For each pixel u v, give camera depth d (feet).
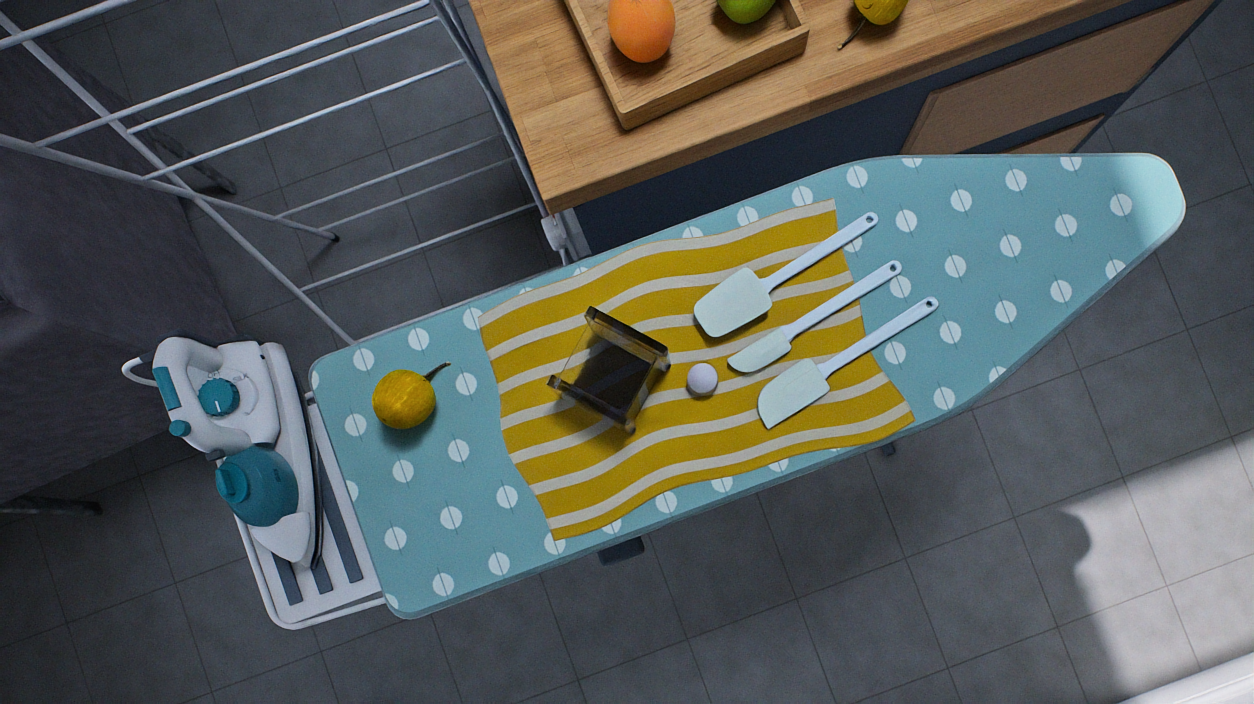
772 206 2.585
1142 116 5.524
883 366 2.554
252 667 5.410
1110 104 3.530
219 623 5.428
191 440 2.202
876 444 2.555
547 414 2.562
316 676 5.402
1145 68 3.214
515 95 2.511
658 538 5.419
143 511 5.473
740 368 2.523
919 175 2.583
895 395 2.546
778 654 5.370
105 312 3.425
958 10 2.507
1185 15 2.853
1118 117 5.526
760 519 5.417
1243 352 5.433
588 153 2.499
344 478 2.570
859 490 5.419
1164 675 5.331
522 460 2.549
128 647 5.428
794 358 2.559
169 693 5.408
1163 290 5.461
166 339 2.239
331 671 5.402
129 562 5.457
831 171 2.588
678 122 2.500
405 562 2.545
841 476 5.425
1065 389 5.436
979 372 2.549
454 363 2.575
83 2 5.662
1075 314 2.563
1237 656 5.331
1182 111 5.522
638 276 2.580
